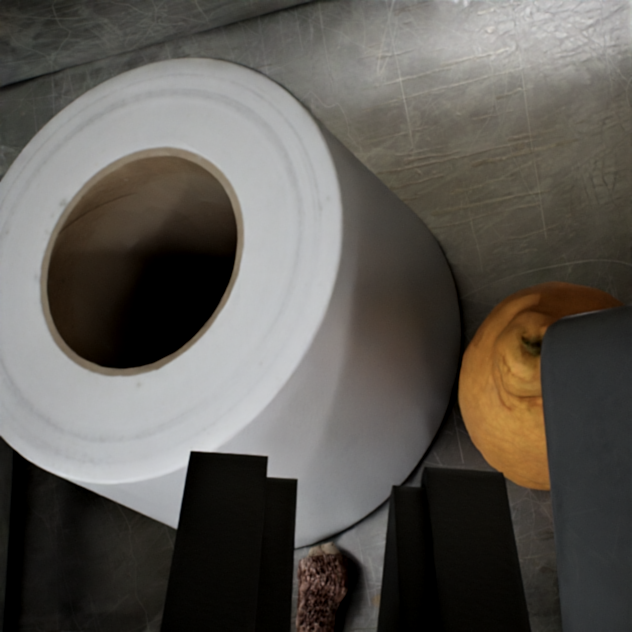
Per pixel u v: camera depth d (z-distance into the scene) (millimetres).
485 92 692
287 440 586
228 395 570
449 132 694
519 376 558
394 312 607
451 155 690
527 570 619
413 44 715
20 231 633
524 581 618
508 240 666
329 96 725
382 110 711
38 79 802
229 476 110
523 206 668
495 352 566
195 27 762
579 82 675
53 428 598
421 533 108
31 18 754
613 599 438
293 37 744
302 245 577
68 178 631
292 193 585
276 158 593
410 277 622
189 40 769
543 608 612
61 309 624
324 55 734
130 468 579
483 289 664
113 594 692
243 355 573
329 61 731
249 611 96
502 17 700
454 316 656
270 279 578
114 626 687
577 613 441
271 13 754
